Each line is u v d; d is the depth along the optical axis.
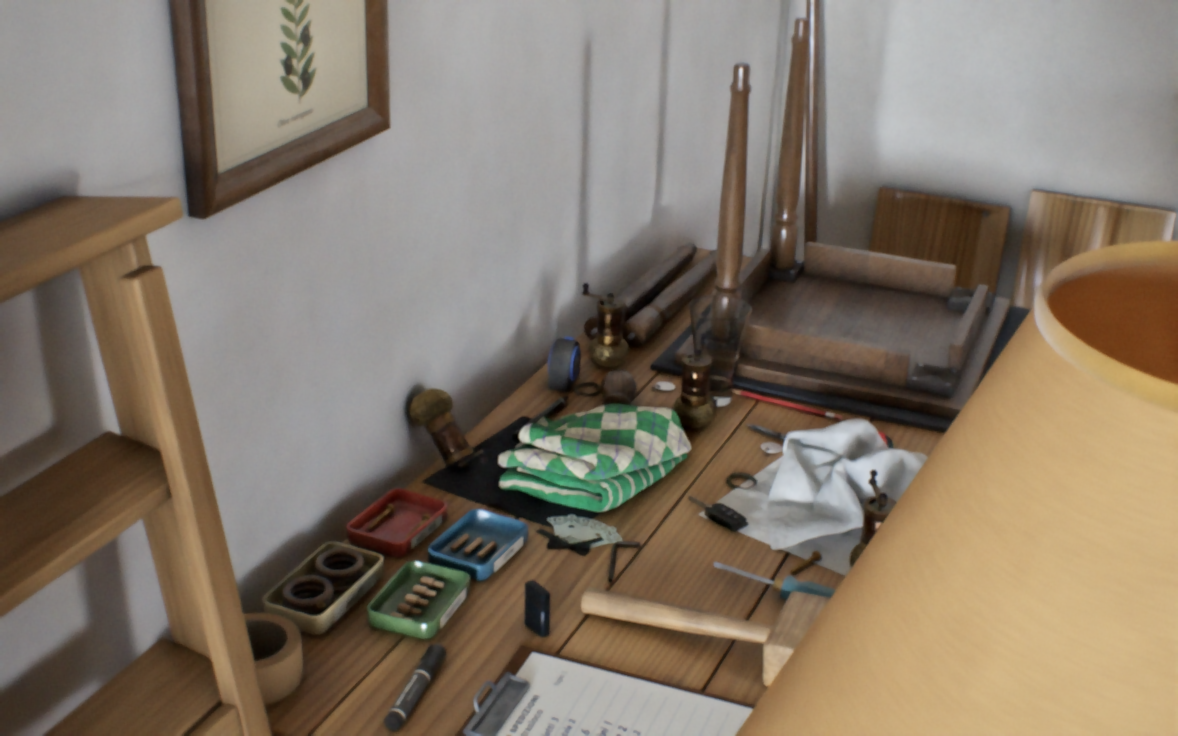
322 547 1.827
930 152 3.312
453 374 2.163
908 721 0.542
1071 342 0.514
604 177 2.536
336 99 1.725
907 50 3.246
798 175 2.566
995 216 3.281
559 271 2.440
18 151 1.307
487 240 2.178
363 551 1.822
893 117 3.315
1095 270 0.593
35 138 1.322
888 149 3.348
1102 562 0.494
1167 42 3.027
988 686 0.517
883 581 0.581
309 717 1.583
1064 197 3.205
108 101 1.398
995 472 0.535
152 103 1.454
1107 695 0.491
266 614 1.665
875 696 0.560
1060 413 0.514
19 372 1.361
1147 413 0.489
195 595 1.453
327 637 1.709
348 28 1.717
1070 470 0.506
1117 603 0.491
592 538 1.911
